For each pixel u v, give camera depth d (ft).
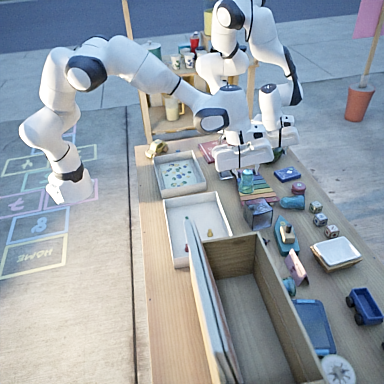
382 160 8.720
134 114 11.946
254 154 3.547
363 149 9.188
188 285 3.243
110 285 6.172
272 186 4.372
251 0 3.912
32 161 9.850
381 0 8.515
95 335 5.417
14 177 9.239
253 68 7.903
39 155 10.099
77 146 10.381
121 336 5.374
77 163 4.183
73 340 5.374
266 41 4.009
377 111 10.897
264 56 4.148
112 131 11.021
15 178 9.196
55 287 6.218
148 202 4.281
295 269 3.201
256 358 2.620
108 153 9.923
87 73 2.913
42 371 5.019
